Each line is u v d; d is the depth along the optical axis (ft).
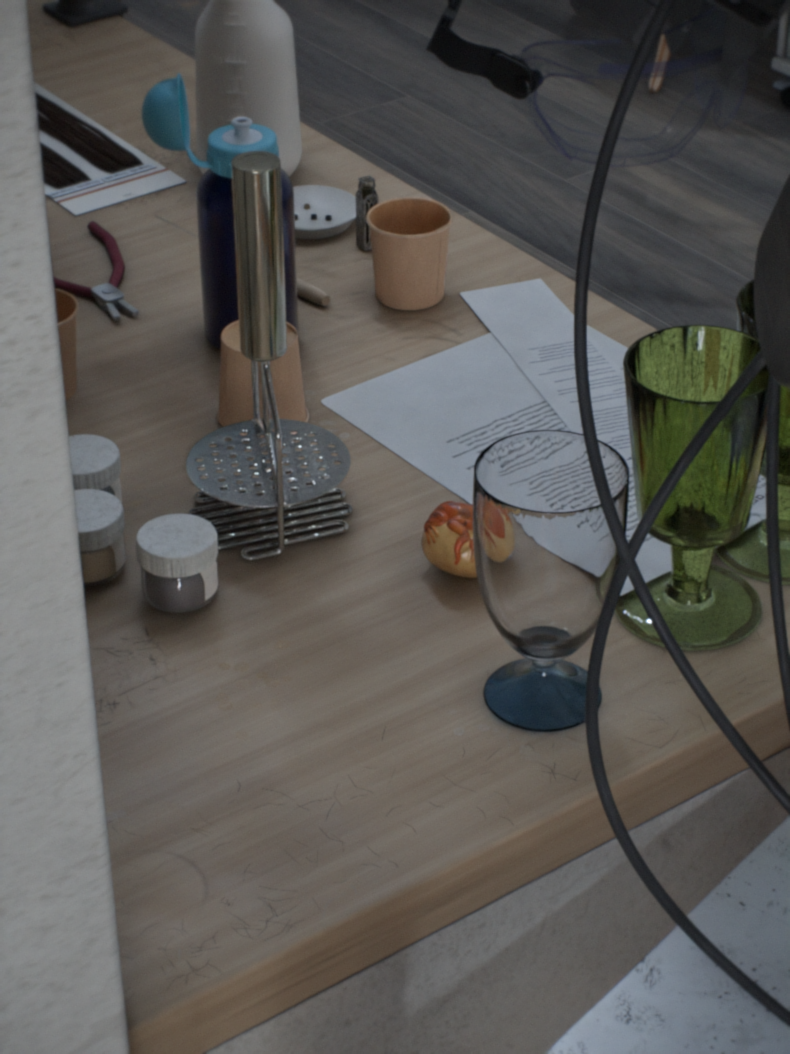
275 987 3.638
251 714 4.108
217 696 4.152
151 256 5.592
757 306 2.913
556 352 5.181
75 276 5.507
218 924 3.663
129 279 5.493
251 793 3.929
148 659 4.244
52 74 6.530
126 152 6.065
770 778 2.987
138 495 4.706
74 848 3.127
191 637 4.300
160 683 4.184
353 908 3.693
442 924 3.830
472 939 3.901
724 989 3.435
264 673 4.208
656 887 2.912
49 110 6.299
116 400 5.023
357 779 3.958
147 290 5.446
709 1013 3.395
